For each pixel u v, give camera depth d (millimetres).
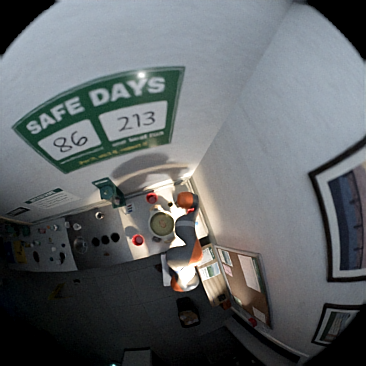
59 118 273
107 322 1316
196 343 1370
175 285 838
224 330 1448
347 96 87
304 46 114
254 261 637
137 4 82
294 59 178
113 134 466
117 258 1091
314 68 138
